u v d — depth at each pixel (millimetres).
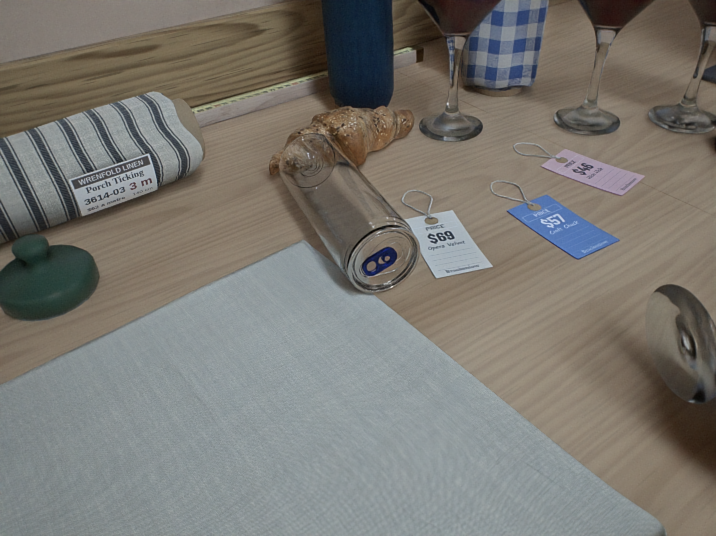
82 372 366
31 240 401
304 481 302
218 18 649
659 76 703
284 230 480
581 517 281
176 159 501
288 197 520
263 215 499
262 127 634
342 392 346
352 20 571
